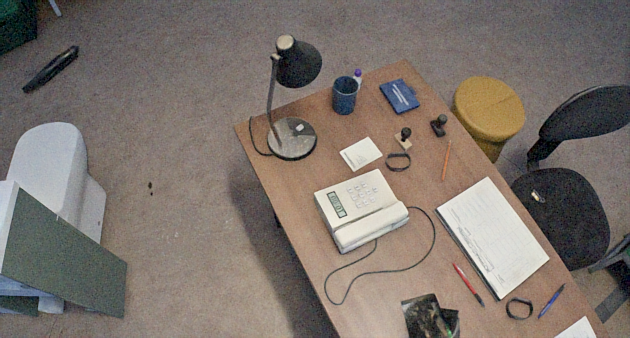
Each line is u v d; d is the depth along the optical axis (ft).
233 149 6.554
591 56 7.968
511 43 8.019
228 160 6.447
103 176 6.271
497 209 3.350
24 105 7.085
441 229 3.291
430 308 2.862
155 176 6.284
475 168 3.595
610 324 4.997
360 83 3.962
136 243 5.698
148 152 6.516
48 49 7.917
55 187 4.539
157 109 6.981
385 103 3.967
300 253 3.186
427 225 3.310
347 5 8.478
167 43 7.868
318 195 3.272
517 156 6.535
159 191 6.148
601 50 8.107
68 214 4.549
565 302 2.932
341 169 3.580
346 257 3.171
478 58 7.728
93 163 6.397
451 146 3.716
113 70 7.504
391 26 8.141
